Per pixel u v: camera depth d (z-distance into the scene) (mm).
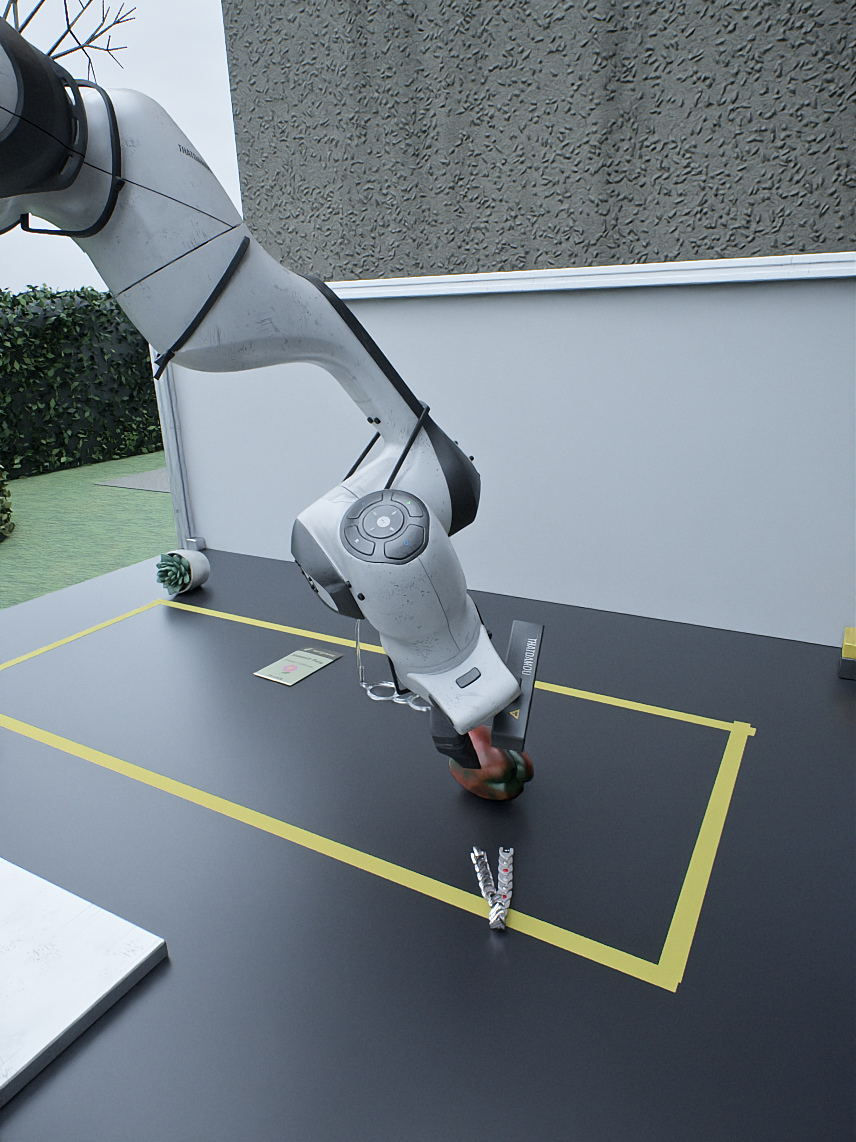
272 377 1523
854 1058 523
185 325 524
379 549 545
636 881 691
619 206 1256
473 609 637
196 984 596
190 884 703
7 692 1087
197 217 503
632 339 1167
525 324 1241
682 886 684
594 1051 533
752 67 1113
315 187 1513
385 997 580
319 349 583
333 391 1463
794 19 1073
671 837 748
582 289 1181
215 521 1725
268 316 546
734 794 812
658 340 1150
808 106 1095
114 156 468
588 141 1248
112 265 509
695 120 1167
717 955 609
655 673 1090
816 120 1095
